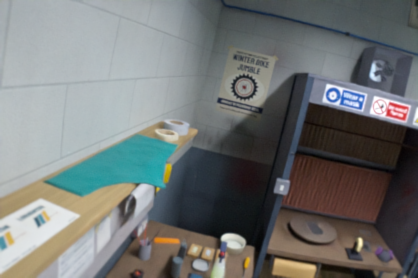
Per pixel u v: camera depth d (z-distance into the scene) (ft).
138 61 3.746
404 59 7.007
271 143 8.628
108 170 2.661
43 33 1.880
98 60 2.763
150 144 3.751
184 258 4.709
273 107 8.493
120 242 4.036
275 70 8.357
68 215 1.792
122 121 3.672
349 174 7.973
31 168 2.038
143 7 3.456
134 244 4.703
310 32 8.156
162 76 4.838
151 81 4.393
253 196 8.872
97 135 3.076
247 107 8.528
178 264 3.962
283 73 8.353
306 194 8.142
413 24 7.862
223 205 8.976
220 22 8.286
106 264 3.861
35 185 2.014
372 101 5.502
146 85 4.230
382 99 5.479
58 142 2.360
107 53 2.906
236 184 8.858
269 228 5.968
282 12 8.137
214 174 8.864
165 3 4.124
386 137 7.781
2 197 1.737
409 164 7.156
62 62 2.193
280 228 7.036
